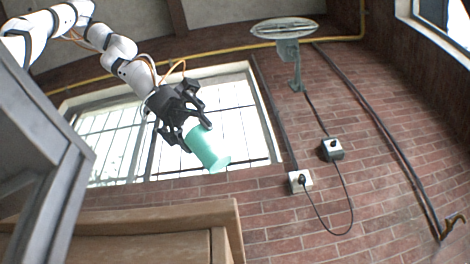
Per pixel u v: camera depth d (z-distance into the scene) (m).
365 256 0.758
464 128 0.886
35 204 0.216
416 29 1.168
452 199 0.738
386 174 0.978
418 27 1.186
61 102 2.288
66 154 0.259
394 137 1.113
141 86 0.655
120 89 2.242
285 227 0.955
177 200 1.179
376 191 0.937
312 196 1.023
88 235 0.415
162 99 0.639
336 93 1.489
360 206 0.916
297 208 1.002
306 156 1.189
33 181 0.263
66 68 3.053
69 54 3.145
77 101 2.321
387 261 0.707
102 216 0.395
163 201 1.192
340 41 2.034
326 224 0.911
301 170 1.091
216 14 2.822
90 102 2.311
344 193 0.985
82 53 3.144
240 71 2.103
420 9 1.522
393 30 1.460
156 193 1.236
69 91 2.387
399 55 1.483
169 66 2.261
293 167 1.162
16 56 0.415
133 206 1.206
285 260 0.855
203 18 2.860
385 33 1.590
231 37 2.495
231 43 2.373
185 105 0.651
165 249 0.365
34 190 0.238
